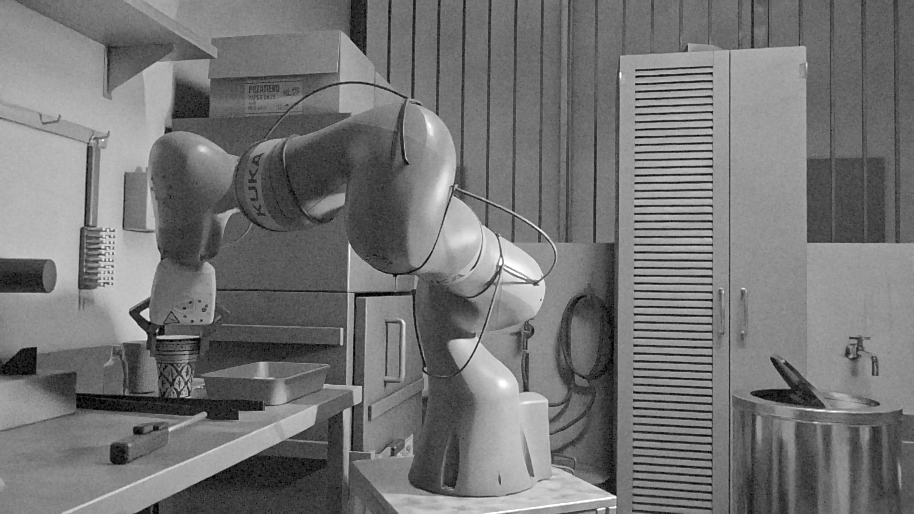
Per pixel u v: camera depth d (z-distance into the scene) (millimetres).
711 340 2154
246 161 924
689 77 2195
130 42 1391
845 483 1475
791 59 2129
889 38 5264
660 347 2183
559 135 5748
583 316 2580
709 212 2175
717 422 2131
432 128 842
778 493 1540
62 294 1308
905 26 5244
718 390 2134
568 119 2675
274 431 1025
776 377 2101
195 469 820
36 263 554
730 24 5505
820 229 5272
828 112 5331
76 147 1340
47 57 1267
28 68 1224
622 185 2218
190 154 989
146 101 1550
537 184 5769
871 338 2377
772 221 2122
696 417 2147
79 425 986
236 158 1103
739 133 2152
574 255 2596
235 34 1935
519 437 1194
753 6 2537
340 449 1374
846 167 5252
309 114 1540
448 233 920
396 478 1224
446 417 1170
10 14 1185
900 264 2368
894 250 2374
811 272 2425
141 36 1356
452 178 868
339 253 1511
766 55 2145
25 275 547
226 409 1037
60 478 720
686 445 2152
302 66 1553
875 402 1639
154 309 1080
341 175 900
